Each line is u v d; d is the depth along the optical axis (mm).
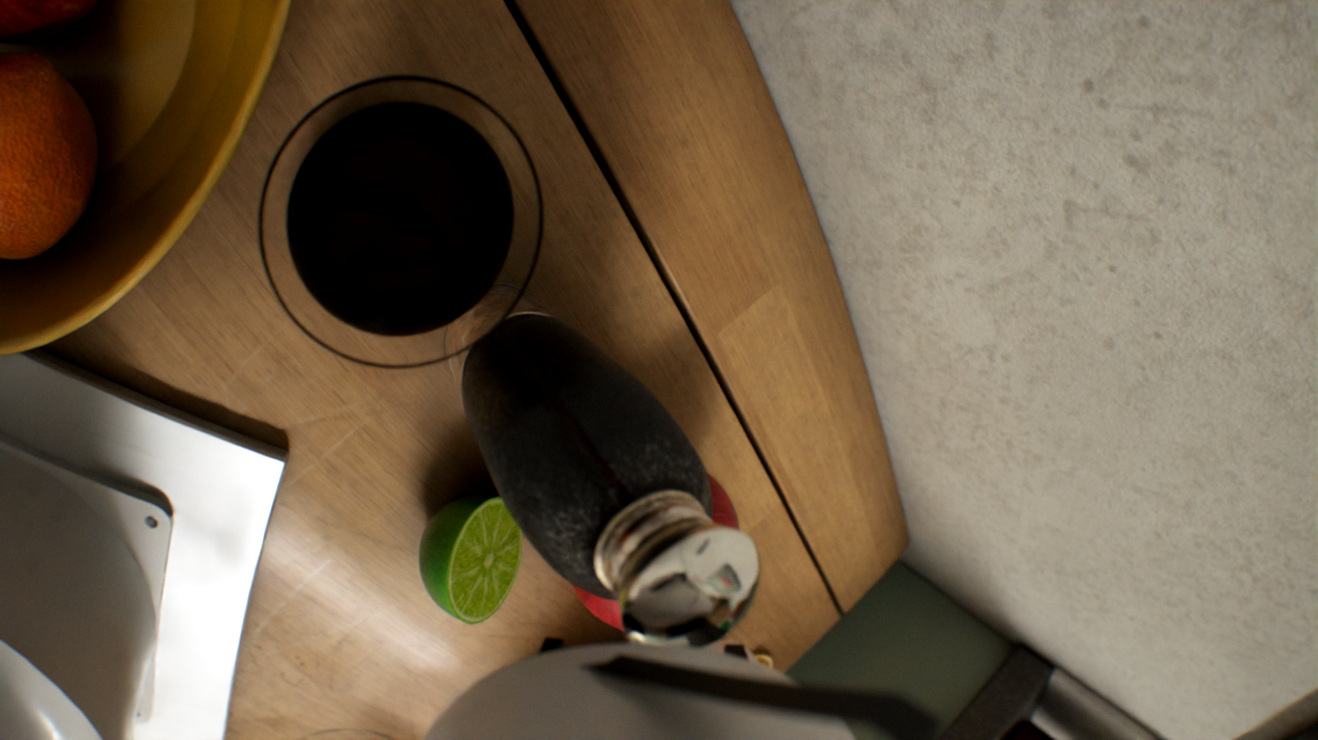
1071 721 336
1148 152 107
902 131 182
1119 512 194
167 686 157
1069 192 138
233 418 159
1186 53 82
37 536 96
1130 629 225
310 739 211
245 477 159
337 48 140
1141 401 155
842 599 402
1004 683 338
